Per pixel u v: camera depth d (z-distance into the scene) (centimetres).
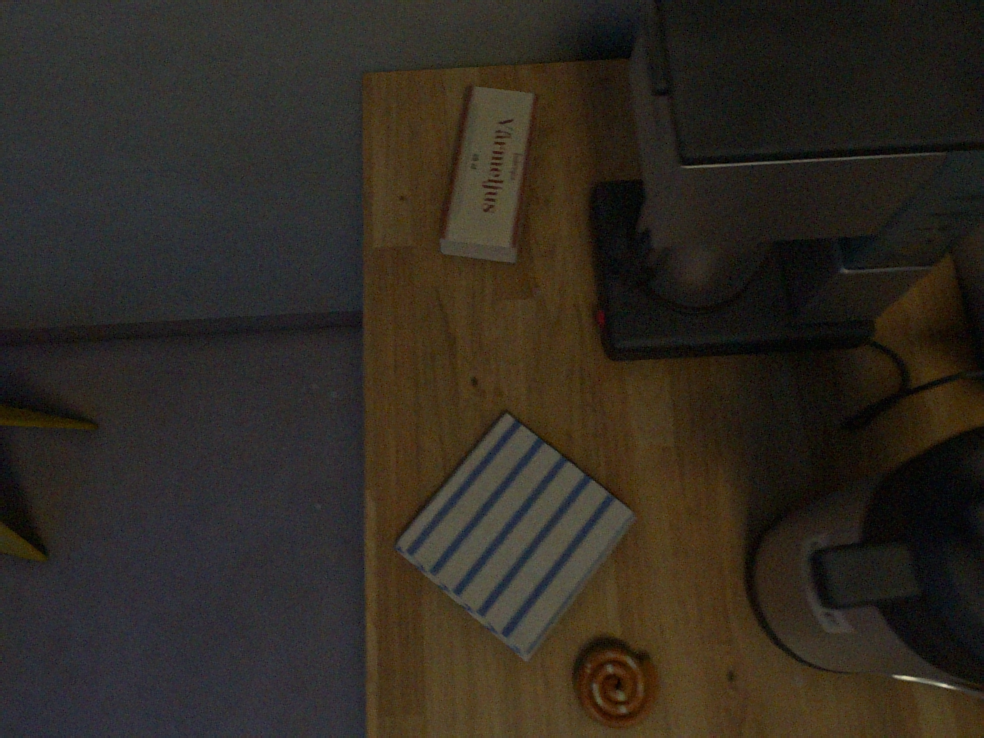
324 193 129.0
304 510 169.2
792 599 64.3
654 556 76.7
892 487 51.0
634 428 80.7
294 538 167.3
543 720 72.2
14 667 159.8
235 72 101.3
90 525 168.7
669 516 77.9
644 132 61.8
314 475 171.6
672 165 53.6
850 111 50.5
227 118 109.8
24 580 165.2
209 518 168.9
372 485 79.2
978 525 38.2
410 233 88.0
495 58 101.5
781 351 81.2
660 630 74.5
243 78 102.4
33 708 157.4
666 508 78.1
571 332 84.1
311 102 107.6
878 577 44.9
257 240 142.4
